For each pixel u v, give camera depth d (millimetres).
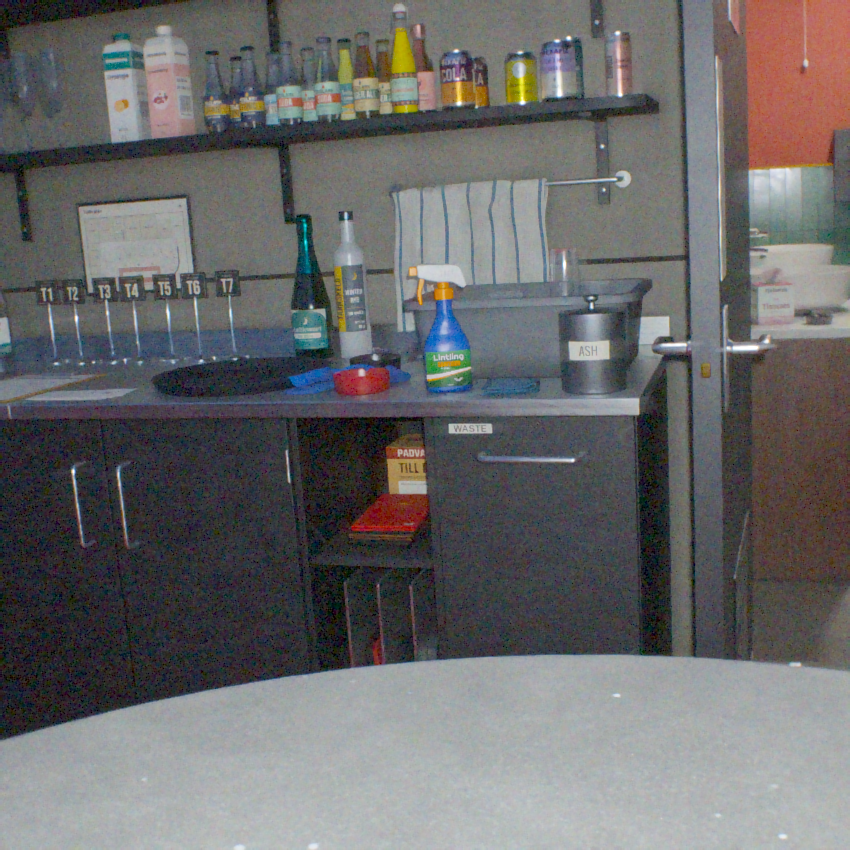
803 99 5223
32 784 480
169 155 2623
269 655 2124
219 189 2603
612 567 1887
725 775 451
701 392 1550
